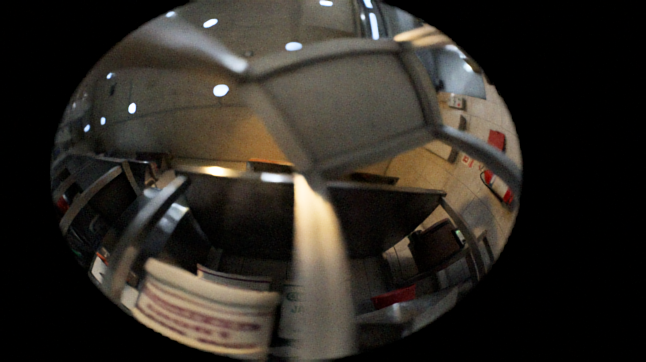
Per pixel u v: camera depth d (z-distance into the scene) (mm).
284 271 667
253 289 354
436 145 874
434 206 464
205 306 97
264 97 200
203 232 592
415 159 1328
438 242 405
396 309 146
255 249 665
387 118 238
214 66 83
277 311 380
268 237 571
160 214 254
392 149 241
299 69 193
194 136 1730
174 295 96
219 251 686
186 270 393
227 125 1651
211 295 121
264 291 361
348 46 125
